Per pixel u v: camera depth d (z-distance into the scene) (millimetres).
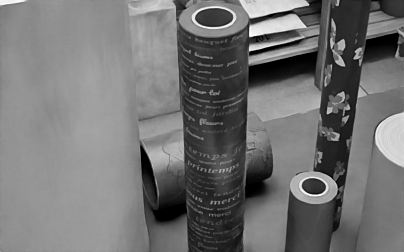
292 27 2509
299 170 1014
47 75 603
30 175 661
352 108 802
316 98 2626
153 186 978
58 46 596
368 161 1025
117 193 748
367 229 822
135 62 2395
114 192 740
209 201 772
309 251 825
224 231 801
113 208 747
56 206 692
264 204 963
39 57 591
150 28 2339
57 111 627
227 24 690
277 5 2491
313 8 2791
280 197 973
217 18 692
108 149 706
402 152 748
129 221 792
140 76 2434
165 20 2341
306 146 1053
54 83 611
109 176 721
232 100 695
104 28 643
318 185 812
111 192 734
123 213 773
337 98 789
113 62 673
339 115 801
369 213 808
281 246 905
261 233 923
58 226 709
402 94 1147
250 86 2693
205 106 695
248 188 988
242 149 746
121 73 694
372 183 786
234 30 654
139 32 2333
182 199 926
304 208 787
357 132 1076
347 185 988
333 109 799
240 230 819
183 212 955
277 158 1034
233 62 668
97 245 749
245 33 662
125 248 801
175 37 2392
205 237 808
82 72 633
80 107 646
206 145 725
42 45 586
